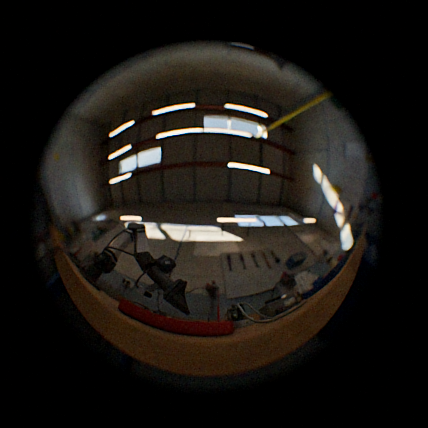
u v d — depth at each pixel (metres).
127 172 2.763
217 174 2.954
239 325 0.160
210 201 3.361
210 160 2.751
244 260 0.972
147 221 1.883
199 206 2.824
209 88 1.171
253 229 1.634
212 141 2.442
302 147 1.529
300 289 0.364
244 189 3.138
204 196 3.288
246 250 1.148
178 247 1.118
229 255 1.024
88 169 1.519
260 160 2.610
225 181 3.048
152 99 1.266
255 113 1.542
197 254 1.104
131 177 2.880
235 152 2.585
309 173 1.644
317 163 1.176
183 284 0.253
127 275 0.655
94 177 2.008
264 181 2.956
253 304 0.490
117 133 1.670
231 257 1.033
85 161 1.205
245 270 0.840
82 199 1.550
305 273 0.528
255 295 0.568
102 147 1.817
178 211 2.443
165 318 0.073
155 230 1.566
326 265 0.483
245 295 0.578
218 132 2.067
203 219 2.016
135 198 3.285
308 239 1.126
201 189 3.184
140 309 0.072
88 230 1.199
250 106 1.550
